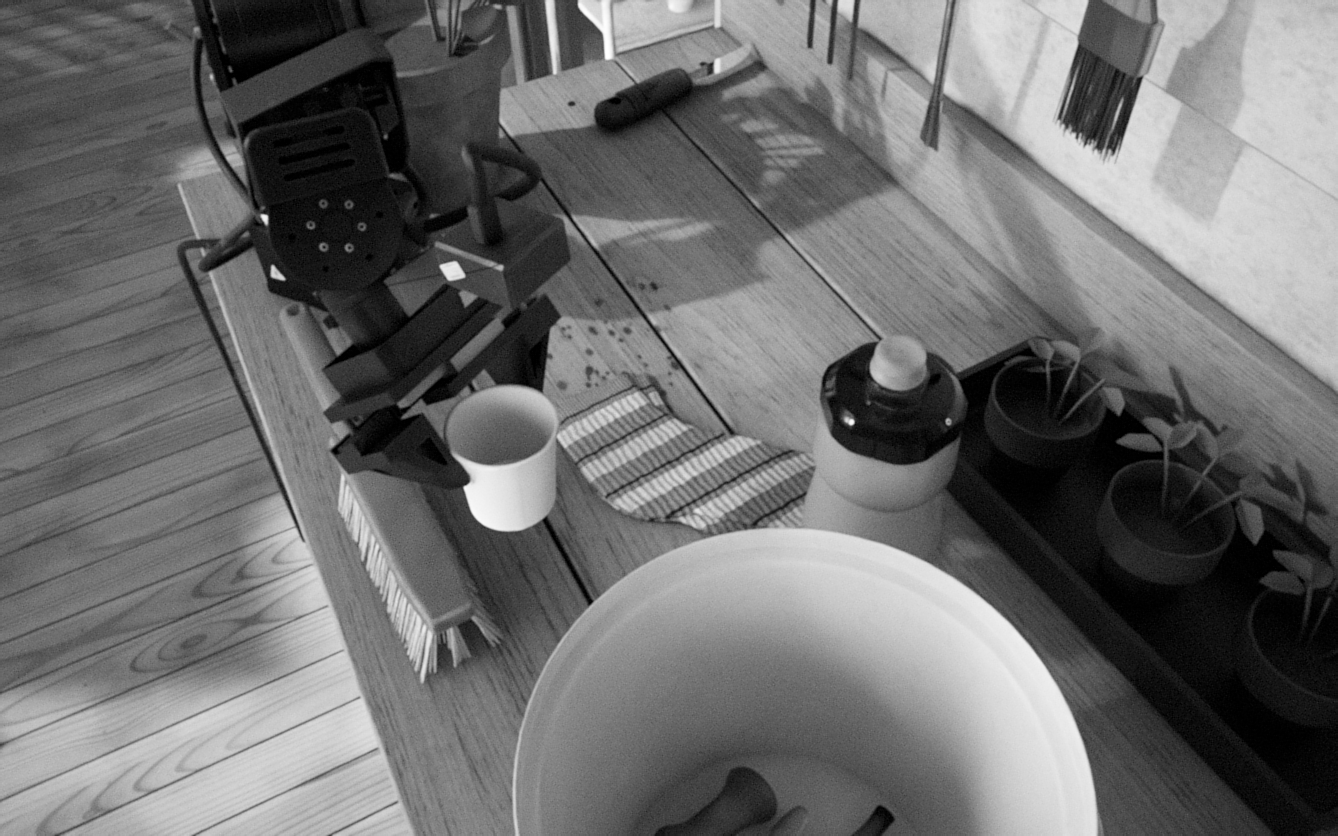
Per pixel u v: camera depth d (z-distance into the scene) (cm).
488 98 88.8
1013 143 84.8
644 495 71.6
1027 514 70.8
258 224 83.4
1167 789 58.4
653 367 80.9
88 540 180.7
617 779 53.3
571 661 46.5
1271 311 68.9
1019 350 75.6
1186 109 70.2
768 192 95.3
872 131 96.6
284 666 164.0
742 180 96.6
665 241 90.9
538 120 103.7
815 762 59.6
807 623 52.7
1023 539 66.4
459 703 62.6
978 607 47.2
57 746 155.9
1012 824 47.1
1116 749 60.0
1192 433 65.1
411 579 61.3
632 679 50.9
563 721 46.0
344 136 46.5
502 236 47.5
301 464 75.1
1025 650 45.4
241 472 190.1
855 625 51.8
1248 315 70.5
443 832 57.5
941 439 50.5
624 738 52.5
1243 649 57.8
